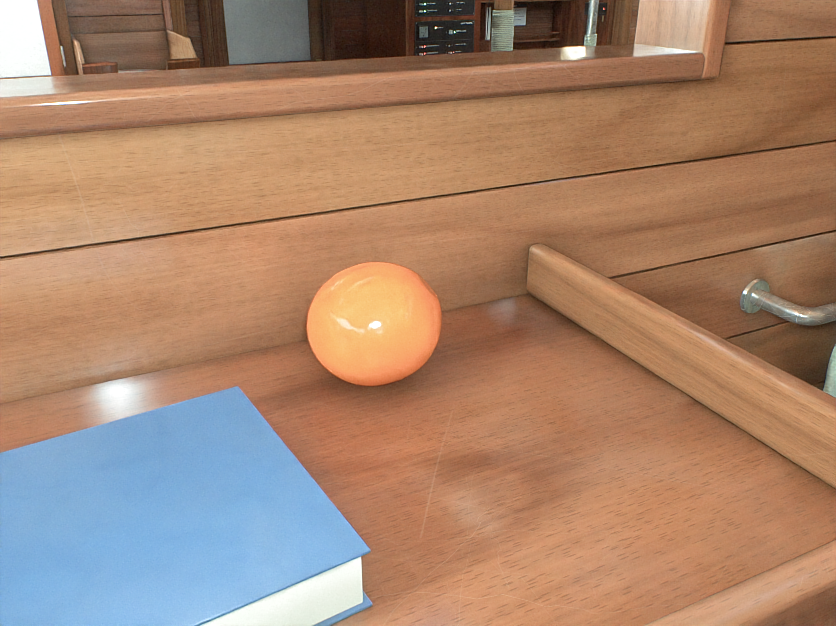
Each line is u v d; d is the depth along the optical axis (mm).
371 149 477
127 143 413
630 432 404
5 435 403
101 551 283
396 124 478
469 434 403
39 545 286
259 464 332
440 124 492
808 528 336
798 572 256
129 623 252
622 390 444
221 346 483
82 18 2214
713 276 667
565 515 344
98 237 425
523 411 423
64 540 288
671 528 336
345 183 478
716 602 244
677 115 578
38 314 426
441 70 472
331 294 418
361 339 405
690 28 564
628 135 564
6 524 296
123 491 315
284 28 4801
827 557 262
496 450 390
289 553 282
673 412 422
